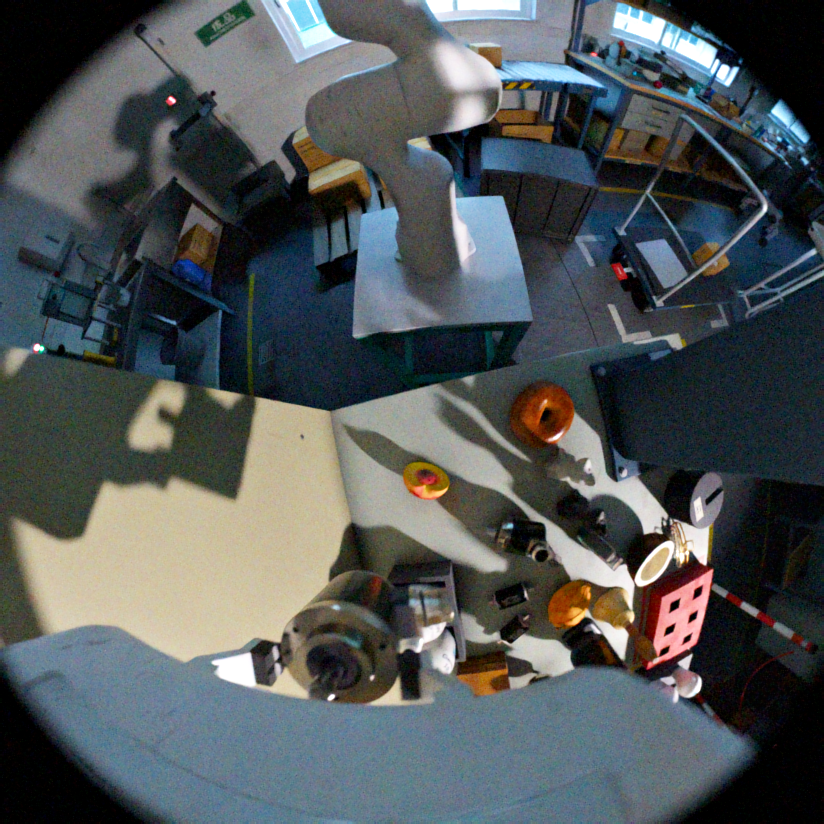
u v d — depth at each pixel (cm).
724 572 72.4
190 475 15.7
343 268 138.0
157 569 10.3
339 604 9.1
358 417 42.8
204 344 141.3
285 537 25.0
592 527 24.9
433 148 119.4
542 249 114.7
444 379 100.0
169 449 14.2
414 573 35.6
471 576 37.0
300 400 136.3
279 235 154.6
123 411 10.8
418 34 7.0
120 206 76.8
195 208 126.4
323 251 126.3
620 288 104.2
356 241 122.2
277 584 21.2
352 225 124.1
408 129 18.2
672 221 94.2
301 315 141.2
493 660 32.6
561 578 33.8
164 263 96.9
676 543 28.2
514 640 31.9
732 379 11.4
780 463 6.7
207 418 18.7
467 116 16.5
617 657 20.9
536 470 36.4
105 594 6.0
